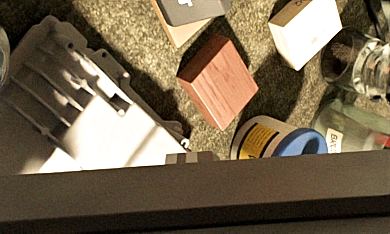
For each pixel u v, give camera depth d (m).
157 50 0.638
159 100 0.659
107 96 0.585
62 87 0.561
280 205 0.114
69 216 0.115
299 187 0.120
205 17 0.607
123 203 0.118
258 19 0.707
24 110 0.546
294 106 0.785
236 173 0.128
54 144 0.571
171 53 0.650
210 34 0.672
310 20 0.722
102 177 0.131
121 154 0.603
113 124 0.587
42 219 0.115
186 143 0.645
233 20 0.686
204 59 0.658
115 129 0.590
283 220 0.113
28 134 0.555
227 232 0.111
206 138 0.714
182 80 0.656
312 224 0.112
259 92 0.742
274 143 0.702
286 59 0.736
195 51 0.667
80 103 0.570
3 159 0.548
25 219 0.115
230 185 0.123
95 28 0.590
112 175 0.132
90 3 0.579
